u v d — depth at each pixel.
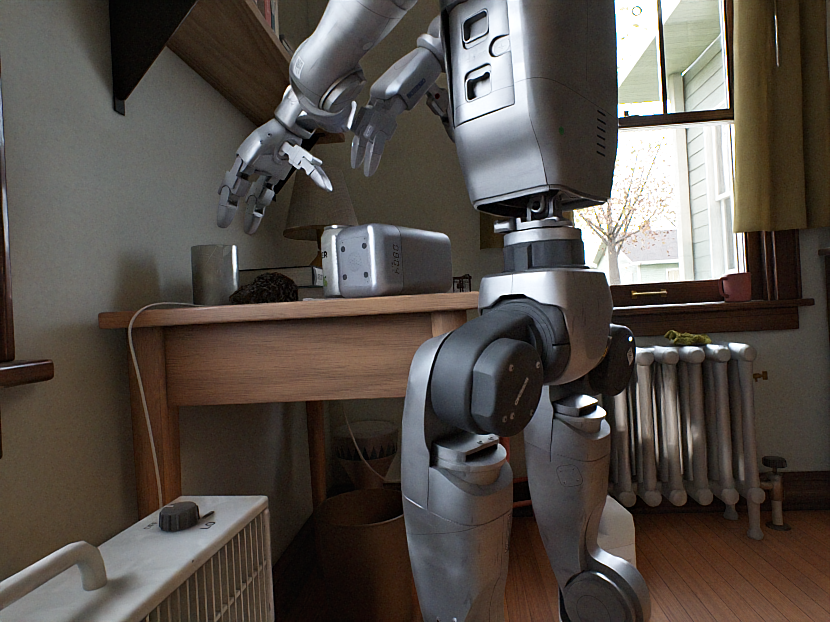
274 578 1.242
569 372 0.528
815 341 1.739
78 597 0.383
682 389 1.623
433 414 0.492
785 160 1.667
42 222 0.622
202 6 0.805
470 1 0.514
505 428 0.453
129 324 0.651
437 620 0.494
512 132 0.494
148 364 0.690
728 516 1.674
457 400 0.455
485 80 0.517
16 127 0.592
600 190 0.554
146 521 0.524
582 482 0.640
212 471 0.999
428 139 1.841
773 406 1.749
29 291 0.598
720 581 1.318
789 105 1.647
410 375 0.498
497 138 0.506
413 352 0.676
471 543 0.468
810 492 1.722
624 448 1.558
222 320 0.659
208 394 0.697
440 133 1.838
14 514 0.563
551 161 0.490
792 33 1.623
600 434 0.658
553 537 0.669
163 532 0.494
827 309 1.736
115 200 0.758
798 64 1.621
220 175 1.102
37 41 0.630
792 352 1.744
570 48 0.498
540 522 0.684
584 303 0.517
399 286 0.697
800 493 1.725
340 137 1.435
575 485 0.644
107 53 0.758
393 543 1.154
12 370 0.510
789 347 1.745
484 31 0.516
